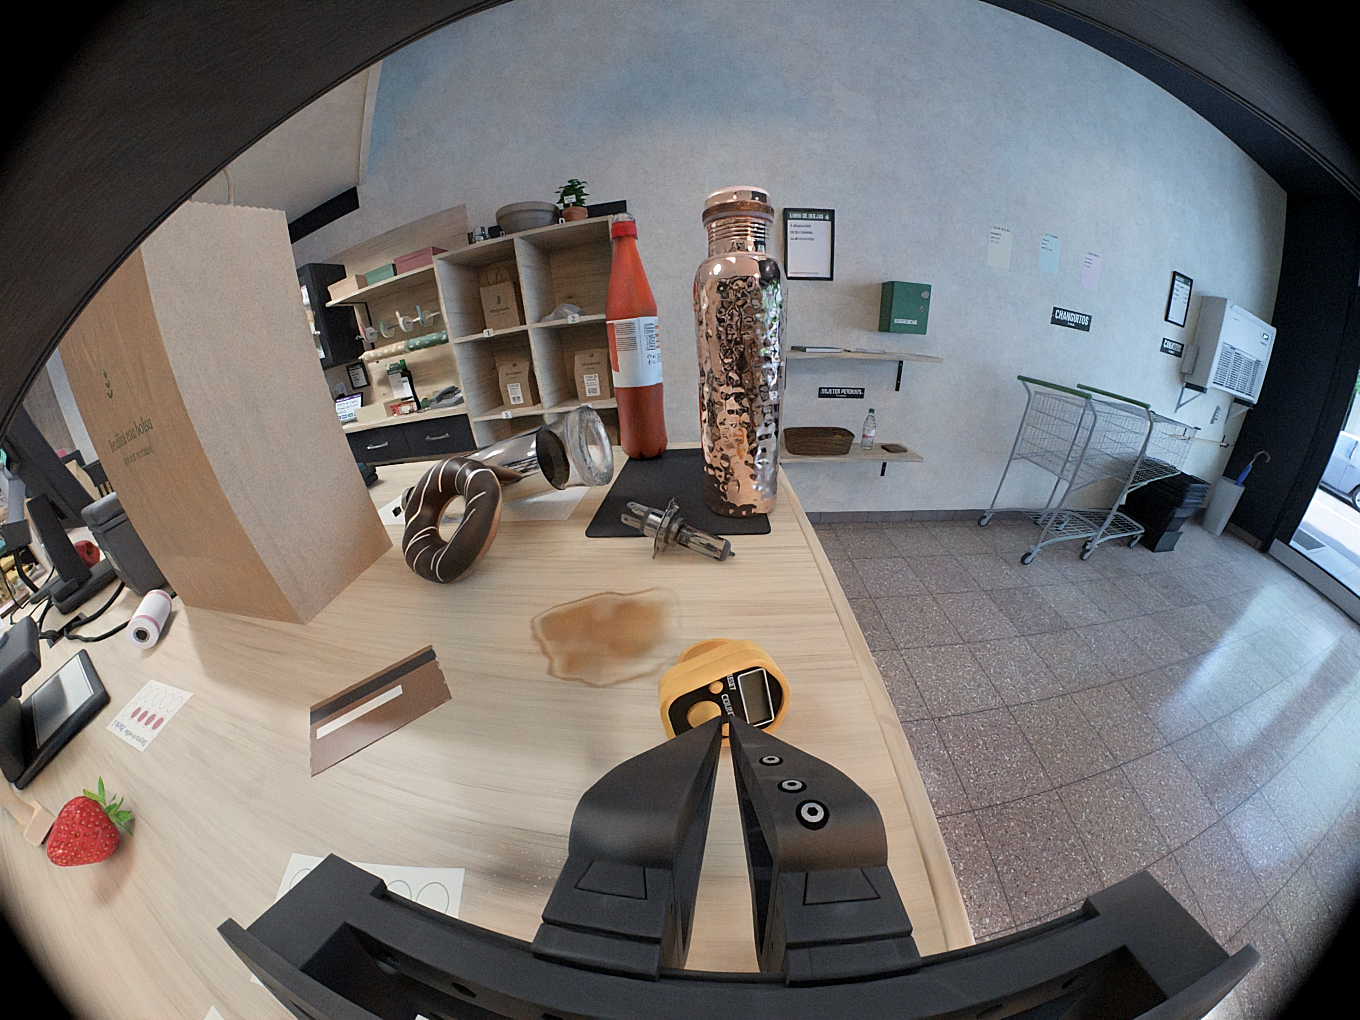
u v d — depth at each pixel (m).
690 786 0.065
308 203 1.215
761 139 1.194
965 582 1.549
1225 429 1.406
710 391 0.273
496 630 0.215
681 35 0.954
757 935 0.059
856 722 0.148
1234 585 1.080
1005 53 0.755
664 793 0.062
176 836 0.071
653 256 1.496
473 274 1.498
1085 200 1.040
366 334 1.576
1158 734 0.686
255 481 0.181
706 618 0.217
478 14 0.848
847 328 1.593
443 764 0.136
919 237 1.330
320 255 1.442
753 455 0.287
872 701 0.156
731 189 0.201
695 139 1.215
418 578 0.268
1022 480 1.887
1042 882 0.509
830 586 0.233
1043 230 1.183
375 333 1.636
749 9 0.863
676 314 1.628
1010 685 1.032
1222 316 0.951
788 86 1.053
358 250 1.440
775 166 1.252
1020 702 0.966
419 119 1.120
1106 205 1.015
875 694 0.159
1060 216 1.123
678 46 0.984
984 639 1.235
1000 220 1.212
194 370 0.129
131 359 0.106
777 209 1.351
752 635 0.202
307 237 1.378
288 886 0.076
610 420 1.908
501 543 0.312
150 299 0.091
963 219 1.249
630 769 0.072
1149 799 0.544
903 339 1.585
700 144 1.225
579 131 1.205
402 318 1.554
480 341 1.621
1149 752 0.655
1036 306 1.384
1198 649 0.874
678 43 0.976
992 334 1.502
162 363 0.111
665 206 1.378
